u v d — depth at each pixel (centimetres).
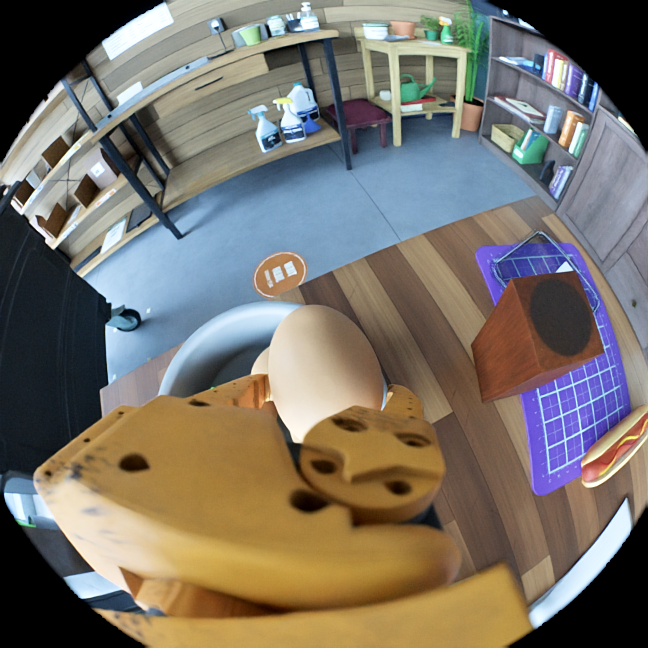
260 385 10.2
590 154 60.6
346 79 130.2
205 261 134.8
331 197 138.2
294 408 8.7
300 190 144.7
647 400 15.1
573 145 73.6
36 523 52.8
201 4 48.2
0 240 36.7
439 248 27.9
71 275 84.6
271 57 102.8
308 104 124.6
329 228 129.0
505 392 15.9
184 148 140.5
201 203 158.5
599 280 22.8
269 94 128.2
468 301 25.0
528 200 29.2
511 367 14.4
